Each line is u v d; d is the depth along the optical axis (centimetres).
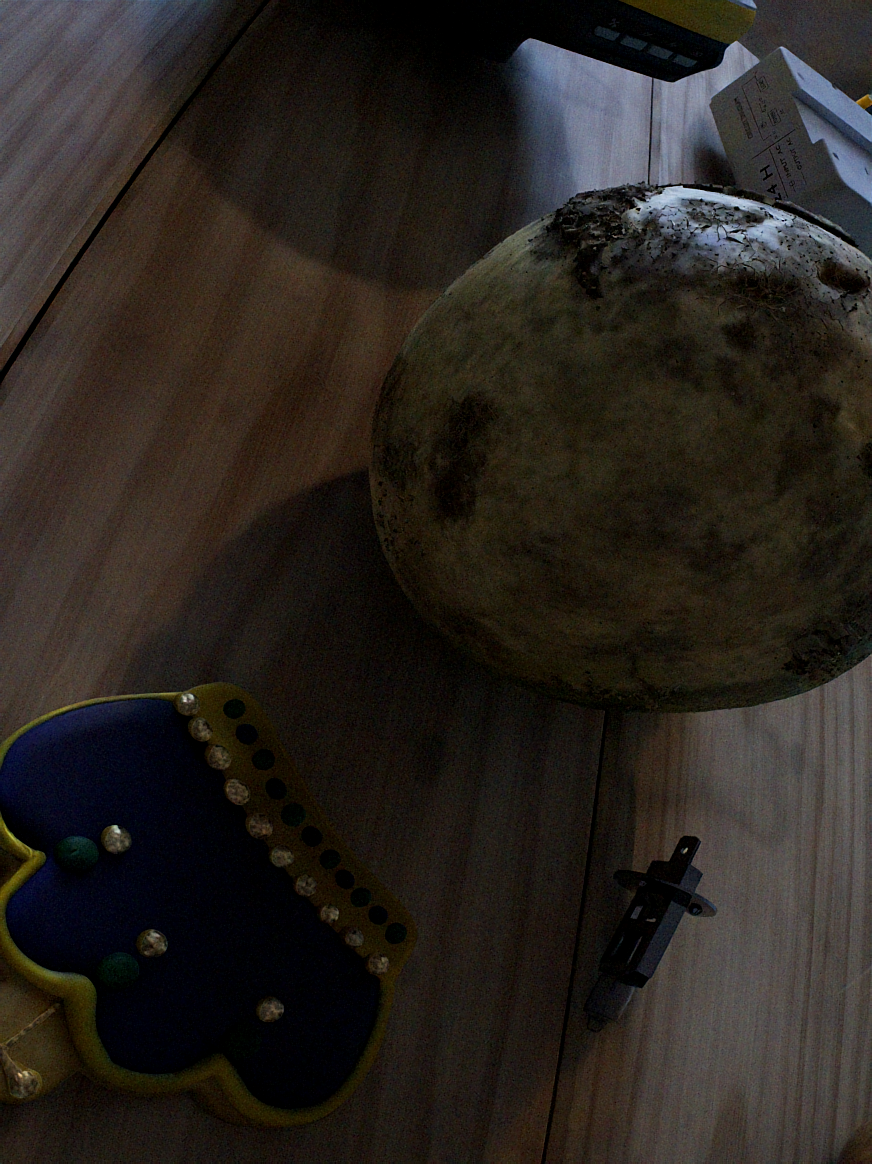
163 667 18.4
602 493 14.7
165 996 15.1
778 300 14.7
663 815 24.5
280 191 25.2
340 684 20.5
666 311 14.4
